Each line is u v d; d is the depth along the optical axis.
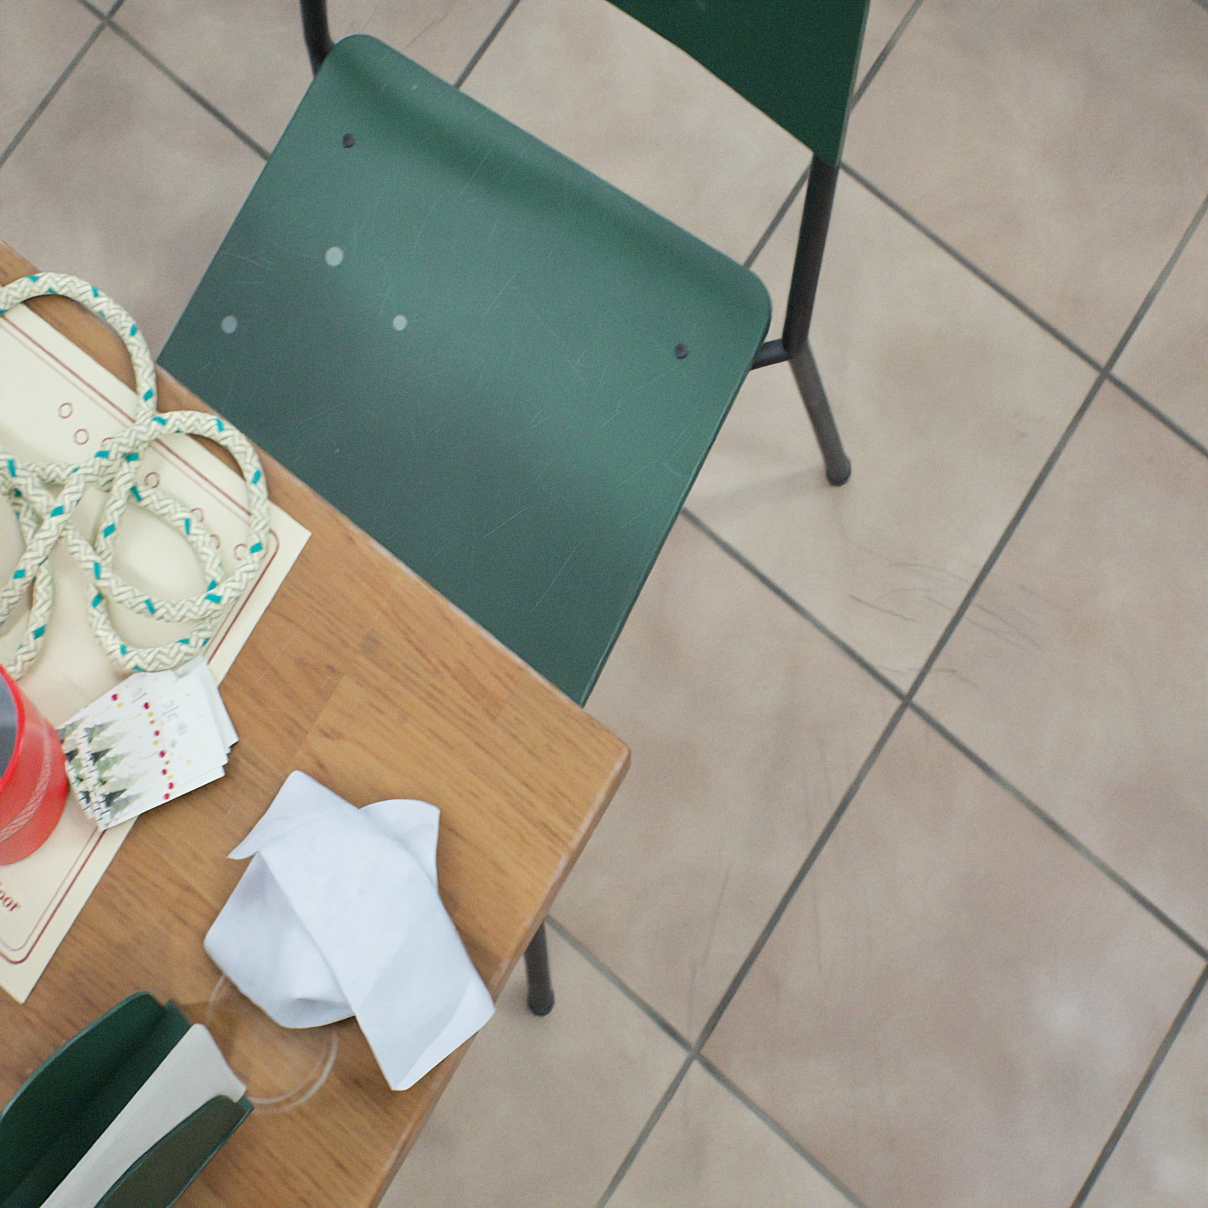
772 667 2.093
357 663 1.322
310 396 1.688
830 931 2.027
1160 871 2.027
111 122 2.272
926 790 2.057
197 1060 1.139
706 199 2.220
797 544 2.123
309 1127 1.254
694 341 1.686
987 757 2.061
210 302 1.712
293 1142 1.252
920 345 2.170
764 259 2.201
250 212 1.730
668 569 2.122
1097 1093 1.979
